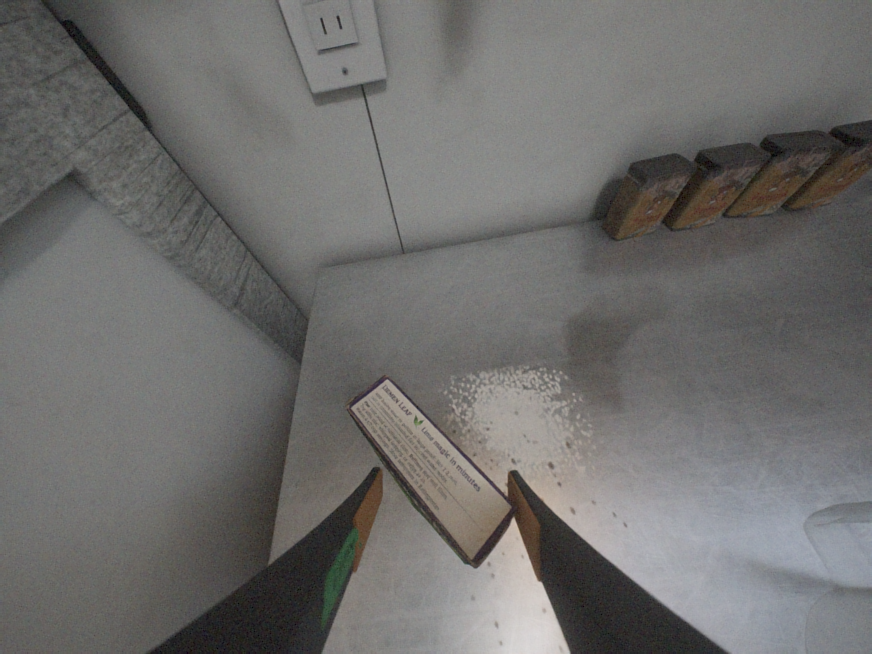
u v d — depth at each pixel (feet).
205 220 0.976
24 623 0.468
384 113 0.881
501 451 0.775
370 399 0.453
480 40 0.765
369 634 0.604
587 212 1.269
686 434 0.737
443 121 0.916
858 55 0.872
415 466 0.379
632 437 0.751
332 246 1.278
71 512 0.551
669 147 1.061
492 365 0.924
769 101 0.961
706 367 0.828
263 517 1.077
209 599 0.806
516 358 0.927
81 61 0.659
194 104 0.812
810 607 0.540
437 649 0.578
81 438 0.585
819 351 0.809
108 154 0.691
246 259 1.167
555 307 1.020
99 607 0.568
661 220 1.111
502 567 0.638
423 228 1.250
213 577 0.830
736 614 0.549
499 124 0.940
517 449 0.771
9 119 0.522
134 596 0.630
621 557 0.620
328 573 0.225
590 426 0.780
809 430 0.704
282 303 1.392
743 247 1.060
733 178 0.972
